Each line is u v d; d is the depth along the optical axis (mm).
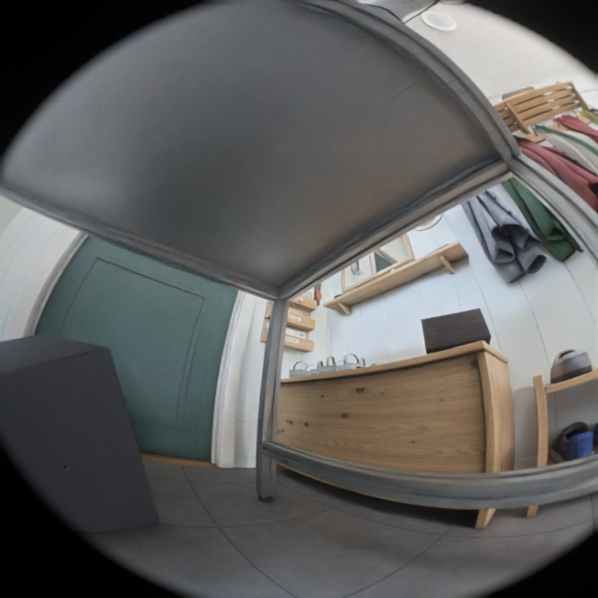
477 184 318
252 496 400
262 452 458
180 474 425
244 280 670
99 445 138
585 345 385
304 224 483
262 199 413
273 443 482
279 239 528
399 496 192
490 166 275
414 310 958
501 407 355
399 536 204
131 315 696
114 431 178
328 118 253
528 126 639
